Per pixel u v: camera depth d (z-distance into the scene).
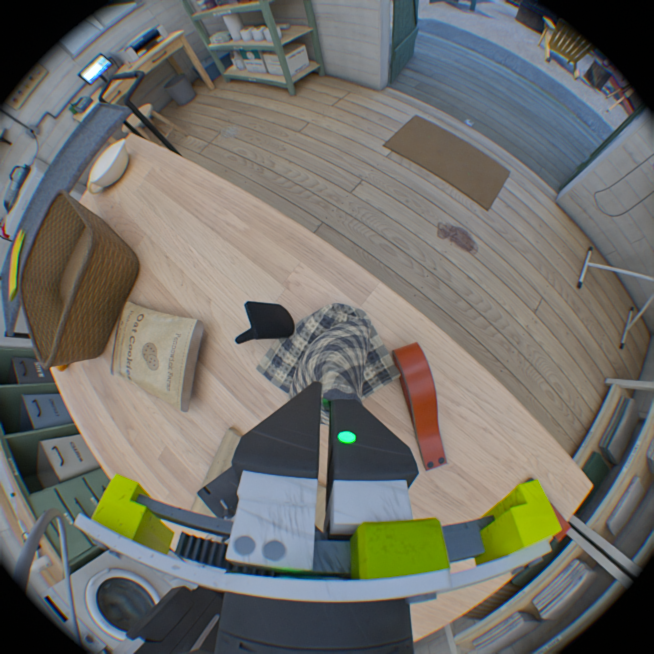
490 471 0.289
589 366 1.013
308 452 0.073
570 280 1.067
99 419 0.387
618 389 0.847
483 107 1.203
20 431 0.969
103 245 0.283
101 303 0.327
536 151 1.130
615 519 0.439
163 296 0.376
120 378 0.351
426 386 0.266
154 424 0.364
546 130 1.120
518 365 1.098
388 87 1.313
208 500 0.319
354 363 0.176
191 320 0.335
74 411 0.403
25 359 1.135
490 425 0.296
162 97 1.521
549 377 1.061
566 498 0.257
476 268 1.164
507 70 1.183
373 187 1.266
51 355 0.255
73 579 0.417
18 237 0.495
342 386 0.114
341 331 0.229
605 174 0.622
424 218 1.219
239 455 0.068
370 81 1.262
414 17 0.840
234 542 0.051
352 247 1.257
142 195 0.408
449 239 1.192
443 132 1.228
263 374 0.340
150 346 0.317
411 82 1.292
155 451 0.361
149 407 0.367
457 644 0.522
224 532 0.063
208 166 1.436
